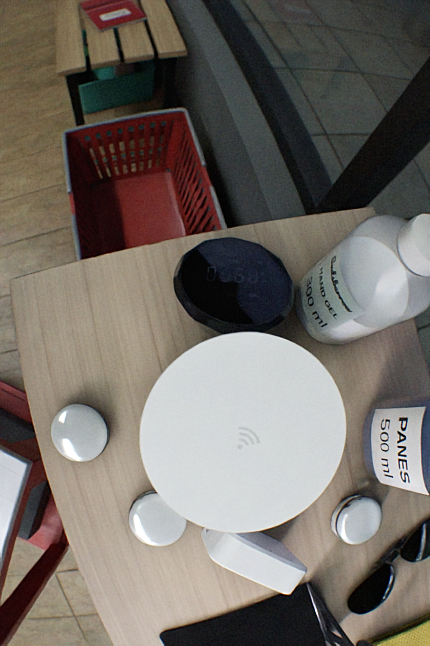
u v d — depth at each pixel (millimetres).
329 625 275
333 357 330
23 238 1112
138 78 1132
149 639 257
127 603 264
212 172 1036
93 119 1231
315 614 275
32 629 850
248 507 179
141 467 292
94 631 881
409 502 310
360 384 328
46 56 1286
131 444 295
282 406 182
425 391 335
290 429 182
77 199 851
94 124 832
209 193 839
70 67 777
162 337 316
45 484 751
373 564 293
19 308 305
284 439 181
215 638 261
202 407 182
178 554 280
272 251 343
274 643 265
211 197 833
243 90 787
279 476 180
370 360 334
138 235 1030
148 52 811
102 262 322
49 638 850
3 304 1063
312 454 181
